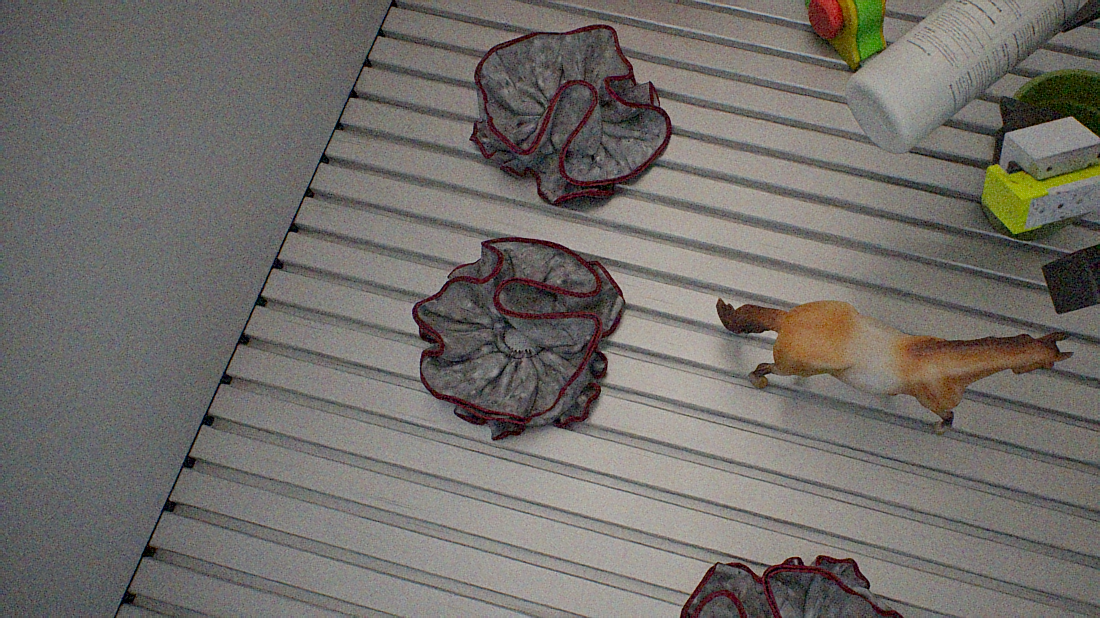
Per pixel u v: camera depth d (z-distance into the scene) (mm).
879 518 614
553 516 627
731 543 609
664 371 651
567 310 640
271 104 627
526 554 619
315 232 705
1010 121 448
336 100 715
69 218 471
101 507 554
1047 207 393
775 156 726
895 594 597
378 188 704
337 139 720
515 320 608
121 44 476
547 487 623
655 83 736
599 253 684
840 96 733
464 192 716
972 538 609
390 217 696
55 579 529
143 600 610
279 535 624
